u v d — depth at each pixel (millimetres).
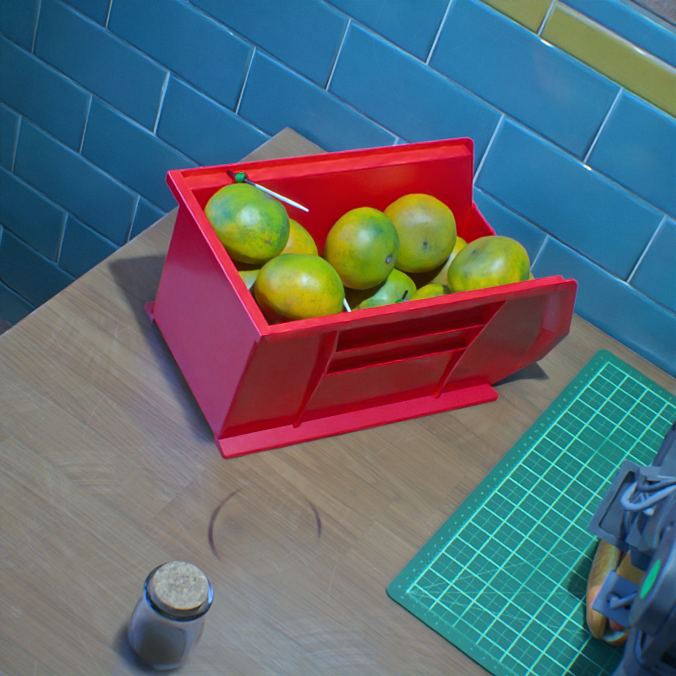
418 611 1391
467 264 1494
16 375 1456
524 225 1723
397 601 1392
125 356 1509
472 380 1585
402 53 1697
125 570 1340
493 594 1427
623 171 1619
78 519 1363
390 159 1556
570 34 1572
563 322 1546
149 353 1520
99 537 1356
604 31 1552
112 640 1289
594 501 1542
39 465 1391
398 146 1560
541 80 1617
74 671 1259
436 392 1569
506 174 1701
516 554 1468
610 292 1705
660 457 1284
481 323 1486
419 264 1570
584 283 1717
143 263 1604
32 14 1974
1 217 2211
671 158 1581
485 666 1370
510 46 1617
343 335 1412
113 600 1316
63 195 2115
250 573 1373
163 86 1916
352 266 1504
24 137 2099
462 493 1506
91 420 1443
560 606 1439
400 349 1475
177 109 1919
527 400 1619
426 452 1530
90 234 2125
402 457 1517
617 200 1640
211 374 1447
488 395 1599
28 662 1254
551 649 1402
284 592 1369
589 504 1538
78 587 1315
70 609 1298
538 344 1581
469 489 1512
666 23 1514
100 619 1299
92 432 1434
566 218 1687
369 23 1699
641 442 1618
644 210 1628
